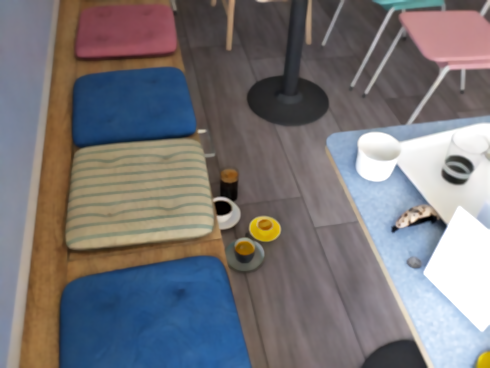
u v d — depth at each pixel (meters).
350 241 1.839
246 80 2.553
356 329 1.589
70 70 1.773
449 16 2.132
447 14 2.145
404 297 0.822
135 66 1.805
